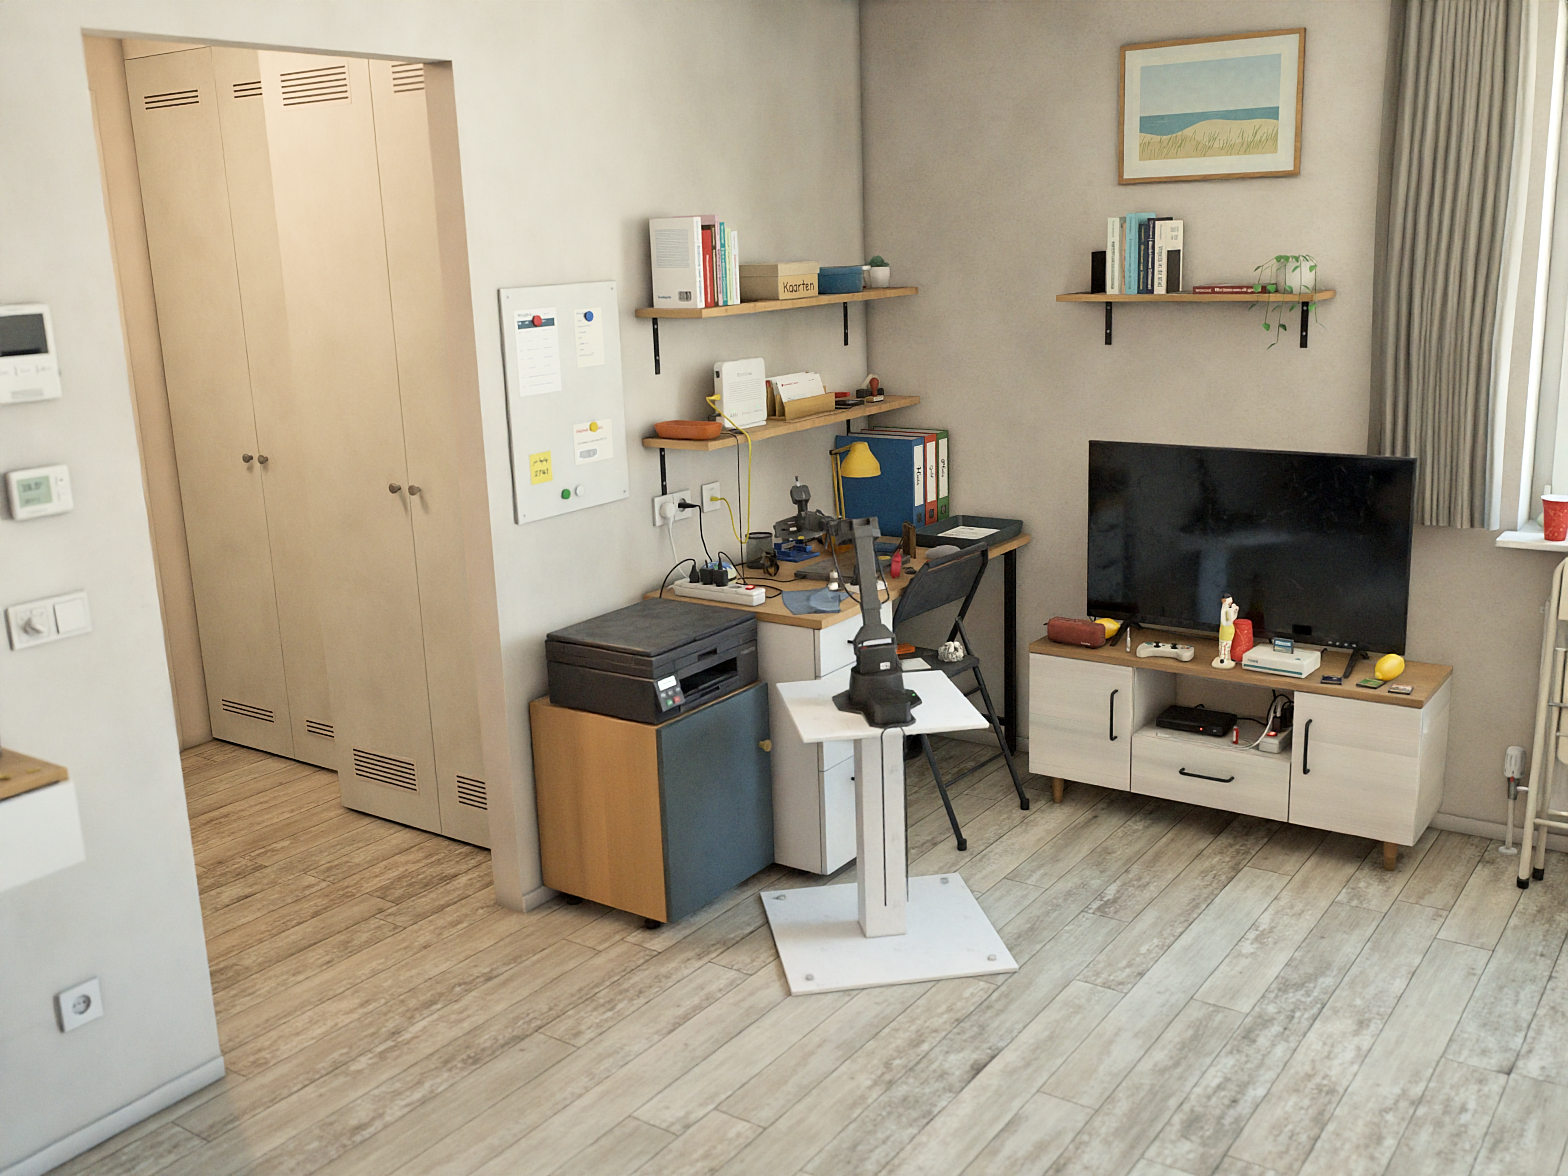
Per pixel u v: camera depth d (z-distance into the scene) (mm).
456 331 3605
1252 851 4132
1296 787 4029
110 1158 2923
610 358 3953
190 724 5299
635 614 3913
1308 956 3542
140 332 4988
